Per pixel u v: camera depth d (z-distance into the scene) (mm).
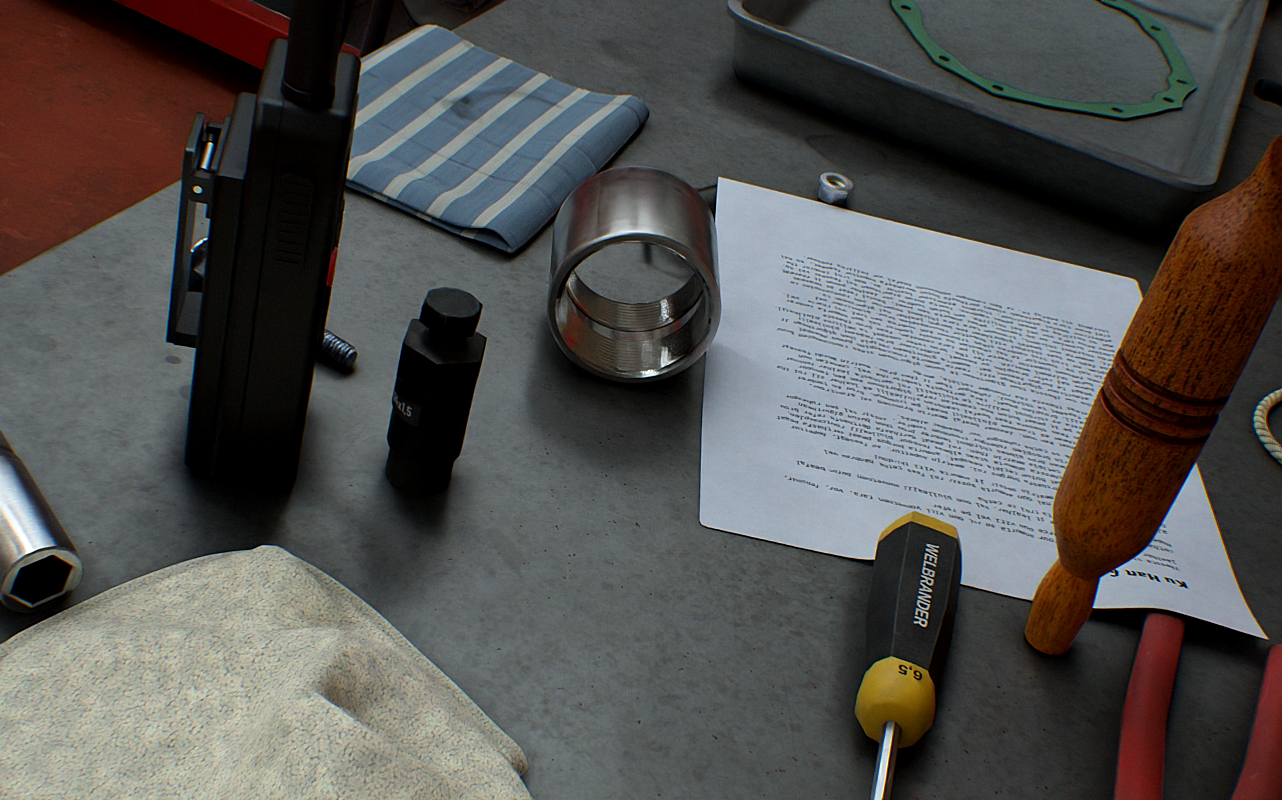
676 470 698
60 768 508
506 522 648
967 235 919
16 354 660
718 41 1044
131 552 591
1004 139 960
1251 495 781
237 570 580
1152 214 953
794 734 595
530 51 973
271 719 496
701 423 728
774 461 717
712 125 953
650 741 577
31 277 700
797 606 649
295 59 549
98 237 733
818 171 938
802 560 671
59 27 2729
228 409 607
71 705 527
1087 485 614
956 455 752
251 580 573
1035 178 966
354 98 571
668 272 819
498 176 839
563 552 642
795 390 763
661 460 701
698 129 945
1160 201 947
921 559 639
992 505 728
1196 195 1022
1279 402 853
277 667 528
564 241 720
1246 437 820
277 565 575
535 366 732
